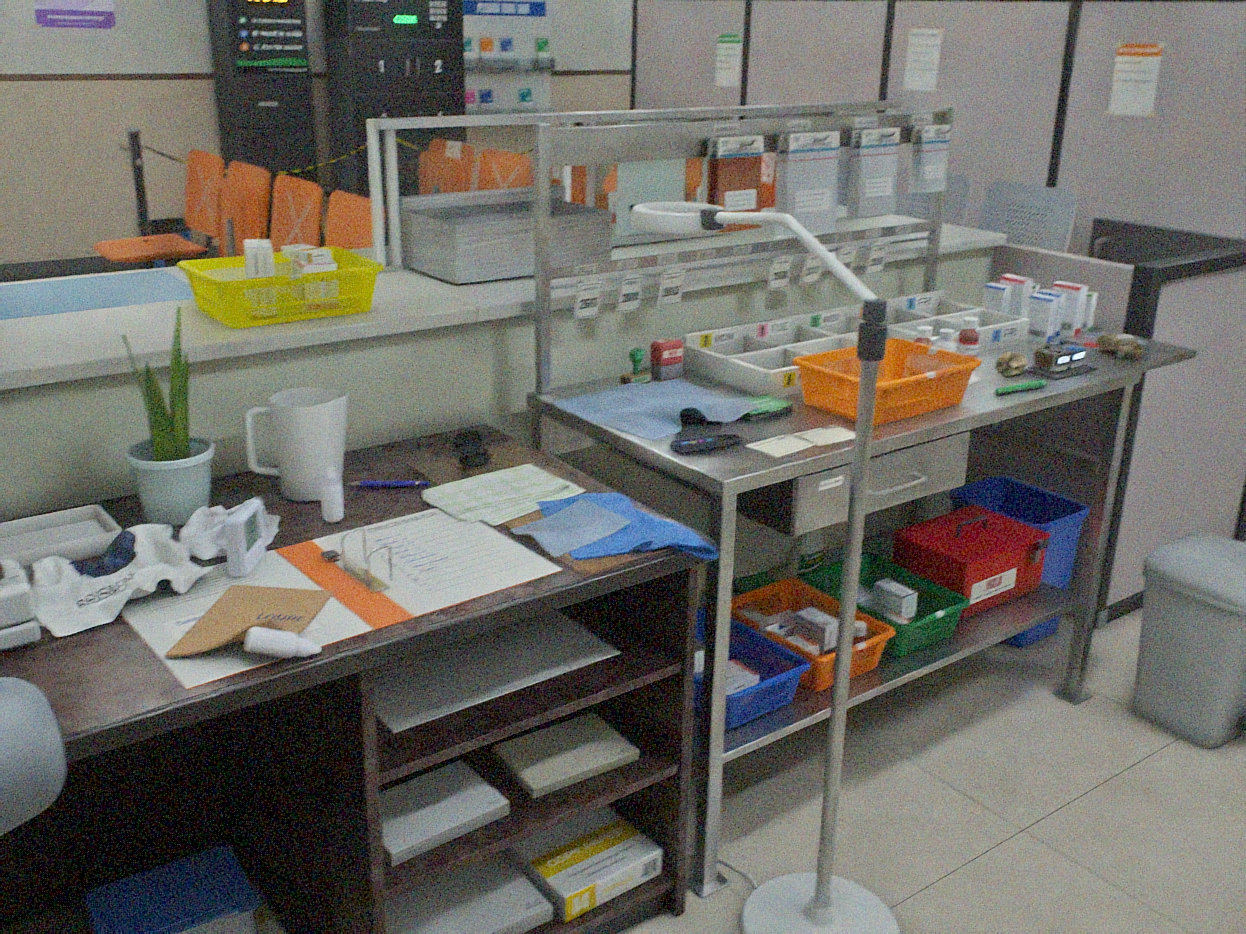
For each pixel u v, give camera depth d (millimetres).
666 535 1907
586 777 2062
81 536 1872
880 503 2267
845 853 2391
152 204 7448
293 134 7459
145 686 1493
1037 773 2660
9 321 2158
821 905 2144
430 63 7865
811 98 6942
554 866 2134
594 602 2227
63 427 1980
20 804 822
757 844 2410
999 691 2981
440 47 7876
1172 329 3126
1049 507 3253
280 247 5208
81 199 7200
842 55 6702
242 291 2117
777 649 2448
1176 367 3194
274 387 2179
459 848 1886
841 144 2742
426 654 2043
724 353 2677
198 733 2234
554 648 2071
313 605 1689
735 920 2208
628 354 2650
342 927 1905
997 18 5892
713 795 2222
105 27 7019
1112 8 5425
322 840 1904
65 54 6937
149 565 1743
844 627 1959
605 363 2619
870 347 1791
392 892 1801
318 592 1727
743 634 2522
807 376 2367
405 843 1858
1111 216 5614
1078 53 5593
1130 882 2331
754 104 7315
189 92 7394
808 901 2202
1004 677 3045
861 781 2617
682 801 2129
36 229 7101
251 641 1521
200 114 7468
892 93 6478
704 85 7635
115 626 1634
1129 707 2925
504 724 1851
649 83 8058
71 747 1388
